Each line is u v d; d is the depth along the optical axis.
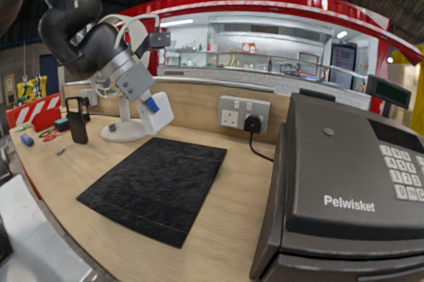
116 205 0.256
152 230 0.223
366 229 0.105
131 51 0.280
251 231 0.240
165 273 0.167
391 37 0.879
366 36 2.236
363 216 0.111
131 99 0.271
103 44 0.230
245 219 0.263
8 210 0.136
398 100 0.243
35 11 2.033
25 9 1.635
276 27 3.896
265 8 1.341
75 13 0.154
